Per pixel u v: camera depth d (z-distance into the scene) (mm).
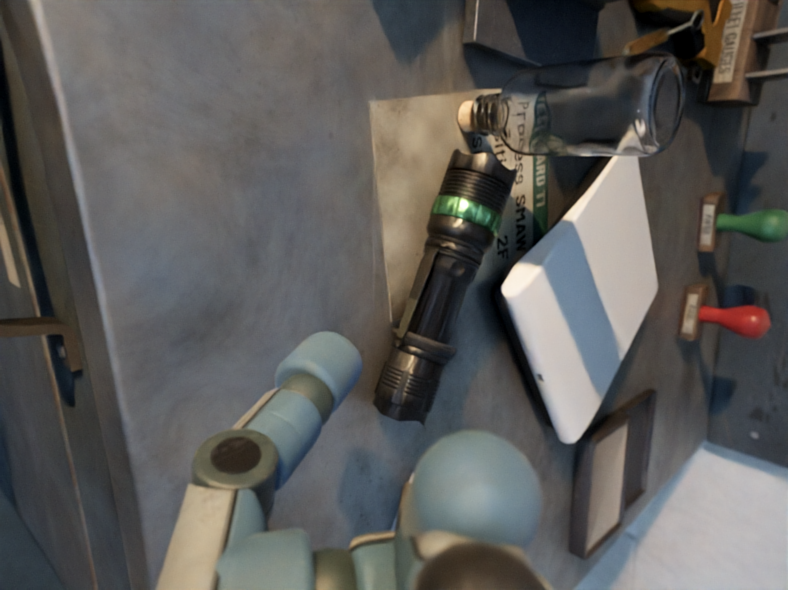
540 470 434
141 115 188
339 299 261
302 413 170
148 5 184
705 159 567
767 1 496
